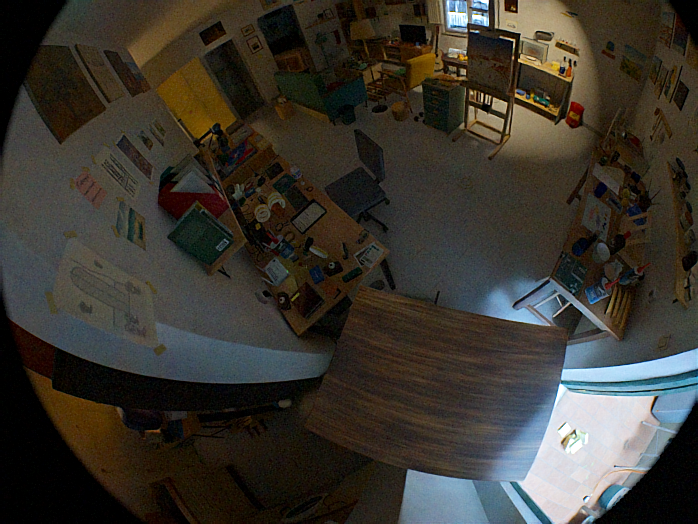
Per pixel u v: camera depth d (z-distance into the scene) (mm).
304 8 3864
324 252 1323
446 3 2798
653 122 866
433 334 899
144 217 560
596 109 2085
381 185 2621
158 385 430
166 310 422
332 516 430
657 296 455
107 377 248
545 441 851
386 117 3384
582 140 2342
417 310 974
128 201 495
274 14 5519
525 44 2300
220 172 2018
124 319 259
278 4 3410
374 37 4441
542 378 645
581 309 904
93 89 366
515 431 550
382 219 2368
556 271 964
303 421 1424
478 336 843
